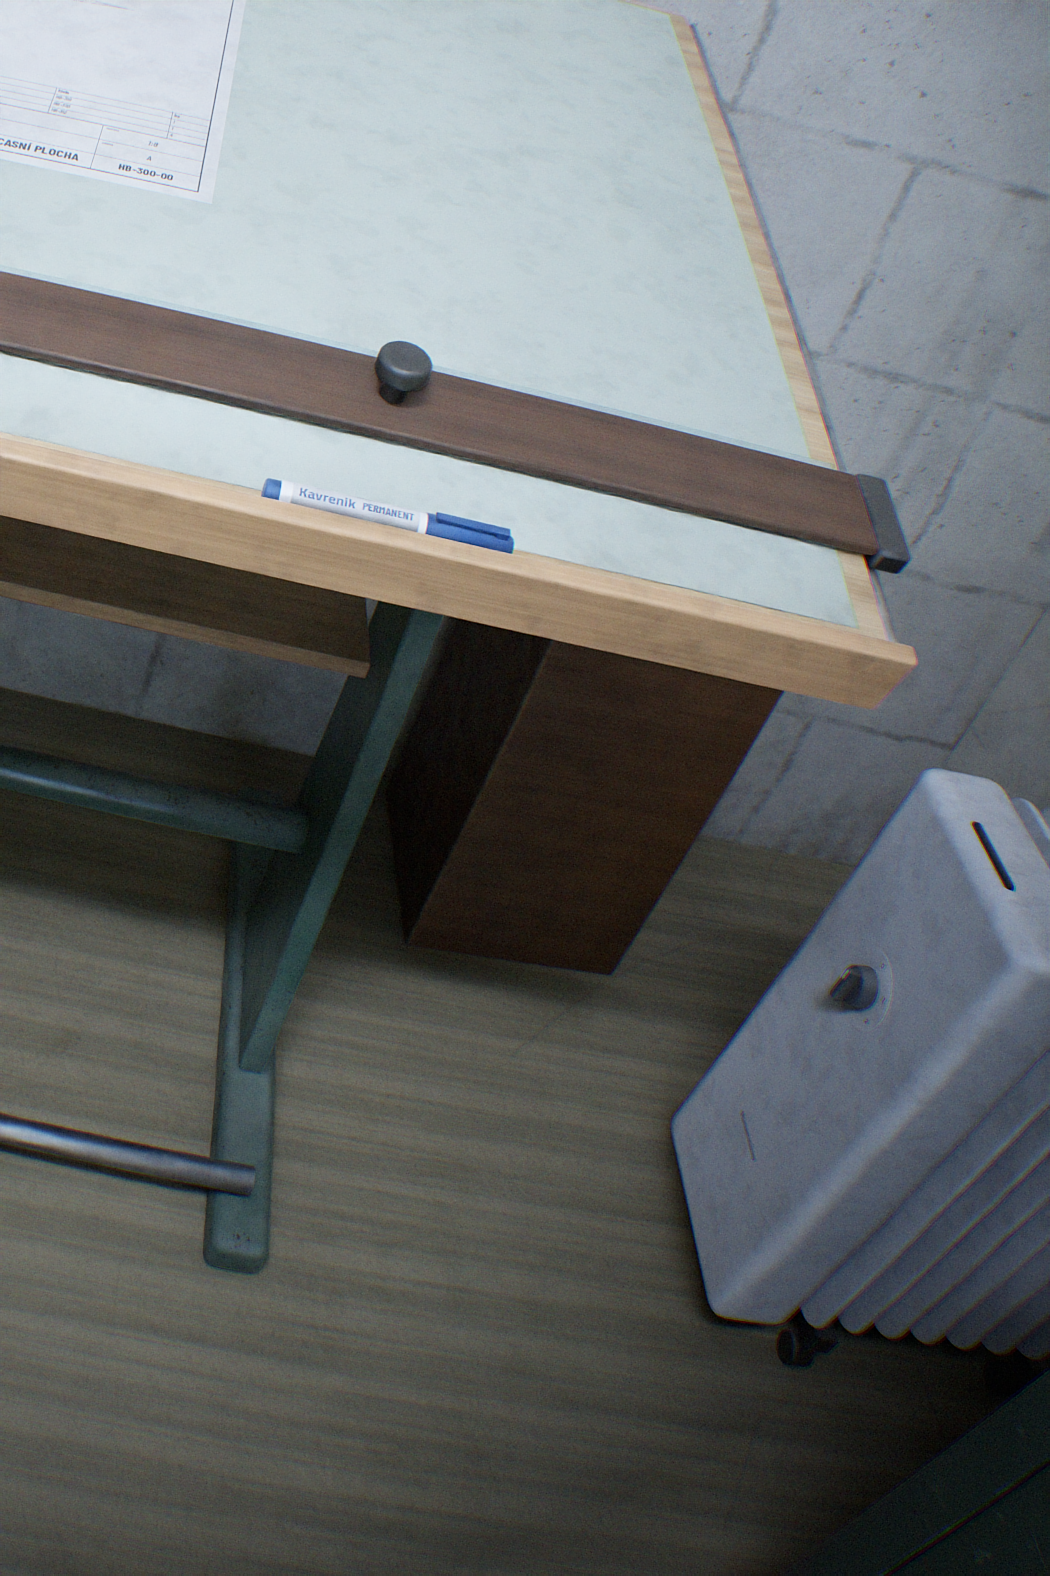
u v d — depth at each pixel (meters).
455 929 1.651
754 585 0.747
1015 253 1.452
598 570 0.738
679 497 0.773
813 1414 1.225
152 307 0.816
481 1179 1.404
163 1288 1.247
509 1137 1.455
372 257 0.905
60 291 0.814
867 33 1.359
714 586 0.742
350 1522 1.088
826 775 1.855
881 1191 1.093
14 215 0.876
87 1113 1.398
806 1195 1.129
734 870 1.887
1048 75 1.351
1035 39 1.335
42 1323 1.198
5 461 0.708
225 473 0.745
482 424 0.789
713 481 0.787
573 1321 1.278
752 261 0.985
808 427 0.857
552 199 0.994
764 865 1.906
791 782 1.868
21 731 1.879
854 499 0.797
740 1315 1.213
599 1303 1.298
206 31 1.087
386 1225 1.341
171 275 0.857
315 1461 1.129
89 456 0.739
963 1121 1.035
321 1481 1.115
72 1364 1.170
